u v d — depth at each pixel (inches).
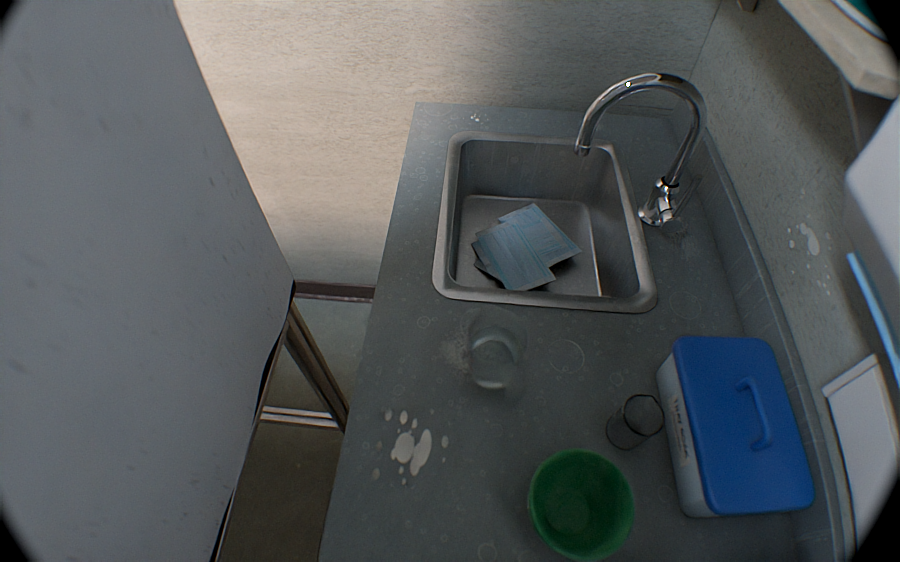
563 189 38.16
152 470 14.31
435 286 26.65
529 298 26.09
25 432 9.27
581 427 21.69
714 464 17.15
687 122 33.34
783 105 22.77
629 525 16.57
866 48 10.98
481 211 38.65
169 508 15.35
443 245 28.55
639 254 28.00
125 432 12.88
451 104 38.00
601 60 34.40
